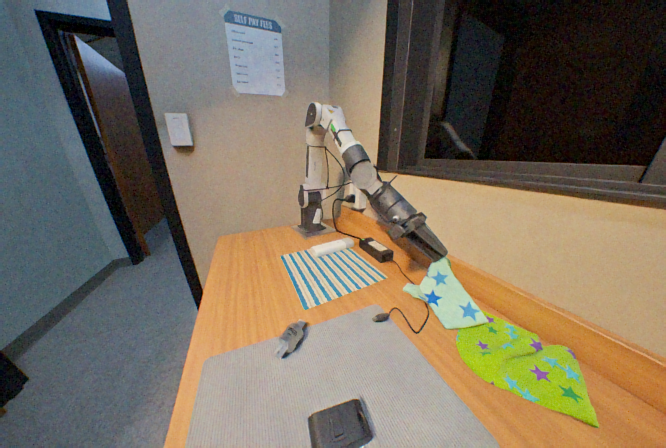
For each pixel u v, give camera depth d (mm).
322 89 797
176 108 611
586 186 218
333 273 437
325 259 497
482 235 336
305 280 414
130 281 1487
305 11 670
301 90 763
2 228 875
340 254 523
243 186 795
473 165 388
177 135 615
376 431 170
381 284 398
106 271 1539
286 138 804
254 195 827
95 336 989
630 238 185
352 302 349
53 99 1180
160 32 530
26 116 1045
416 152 518
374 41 510
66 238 1224
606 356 198
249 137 742
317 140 549
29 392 711
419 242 333
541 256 261
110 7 461
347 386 210
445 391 200
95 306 1208
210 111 657
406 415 181
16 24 1003
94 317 1118
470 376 216
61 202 1221
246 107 701
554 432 161
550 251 250
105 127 1459
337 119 442
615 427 159
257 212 857
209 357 243
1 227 871
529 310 267
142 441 598
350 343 265
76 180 1365
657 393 167
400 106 456
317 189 623
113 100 1605
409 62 416
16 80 1002
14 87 989
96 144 1380
